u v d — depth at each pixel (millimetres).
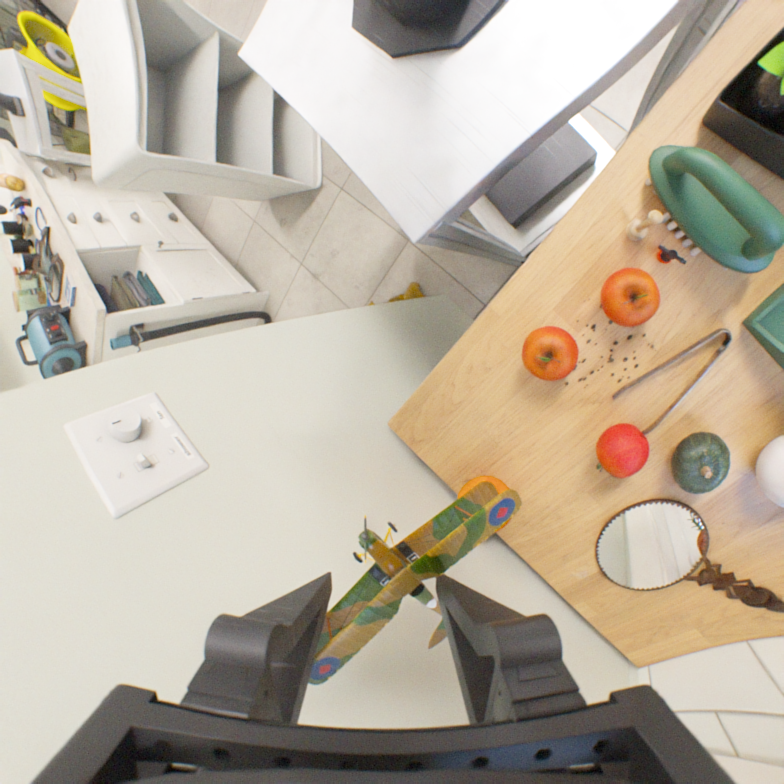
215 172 1040
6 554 184
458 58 300
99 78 730
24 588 179
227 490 346
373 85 353
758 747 284
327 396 543
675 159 218
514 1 253
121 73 675
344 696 259
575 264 353
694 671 364
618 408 373
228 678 74
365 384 623
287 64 391
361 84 358
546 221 973
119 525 257
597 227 330
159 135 1044
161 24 762
